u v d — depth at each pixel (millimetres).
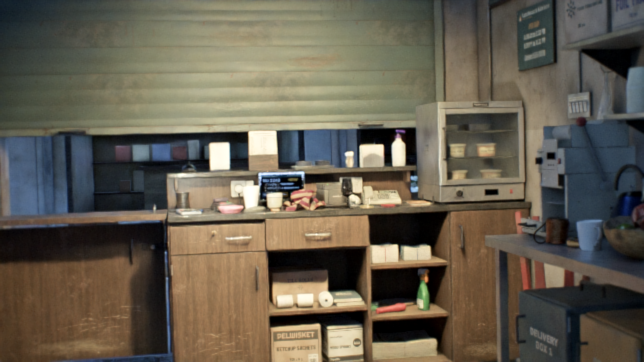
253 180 4750
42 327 4550
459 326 4429
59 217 4288
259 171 4635
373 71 5020
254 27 4902
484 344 4456
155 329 4656
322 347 4563
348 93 4991
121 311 4621
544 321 3087
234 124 4878
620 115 3040
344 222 4307
